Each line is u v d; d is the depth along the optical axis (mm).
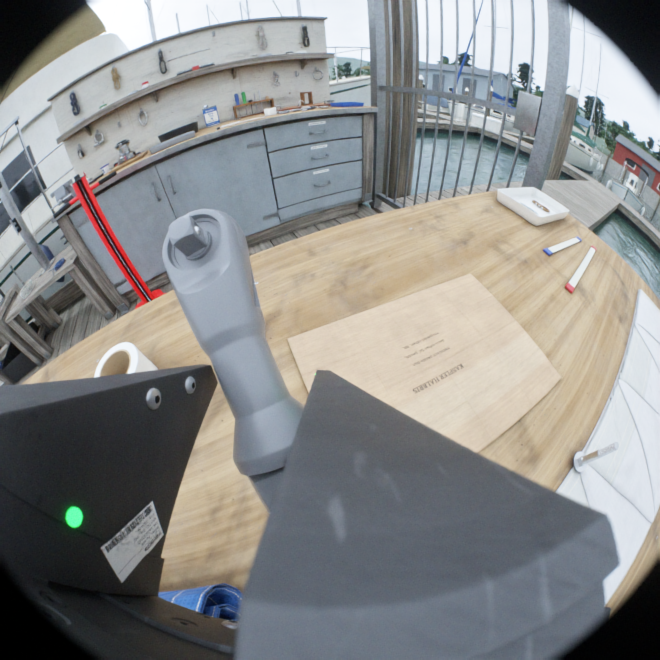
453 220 464
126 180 978
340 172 1632
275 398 88
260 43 1011
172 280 91
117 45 988
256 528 178
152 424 56
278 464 75
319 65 1349
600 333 267
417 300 326
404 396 247
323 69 1389
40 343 1184
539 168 718
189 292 87
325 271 376
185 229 81
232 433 236
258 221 1635
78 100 651
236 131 1087
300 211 1735
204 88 1161
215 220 97
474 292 330
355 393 56
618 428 169
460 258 384
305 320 320
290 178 1508
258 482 76
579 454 168
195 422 80
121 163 989
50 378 279
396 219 465
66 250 1229
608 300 310
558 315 298
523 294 328
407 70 1261
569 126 2379
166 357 298
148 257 1381
